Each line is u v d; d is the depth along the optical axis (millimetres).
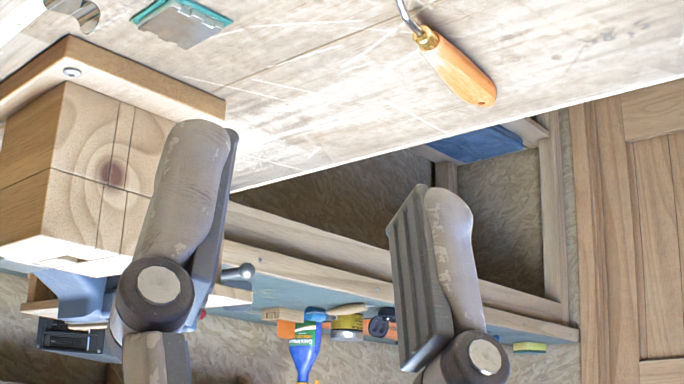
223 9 362
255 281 1329
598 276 2223
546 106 453
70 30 385
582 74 408
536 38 373
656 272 2162
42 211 385
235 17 368
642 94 2319
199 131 131
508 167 2563
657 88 2285
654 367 2065
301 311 1671
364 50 398
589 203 2295
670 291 2114
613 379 2147
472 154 2467
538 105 453
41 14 368
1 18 347
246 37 390
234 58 414
